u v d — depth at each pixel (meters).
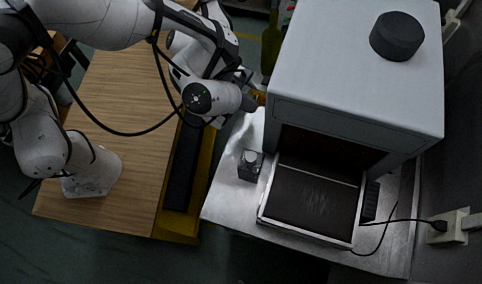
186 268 1.584
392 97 0.576
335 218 0.777
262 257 1.600
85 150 0.725
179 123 1.004
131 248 1.633
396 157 0.696
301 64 0.615
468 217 0.526
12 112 0.469
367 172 0.842
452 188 0.638
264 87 1.068
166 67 1.079
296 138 0.772
